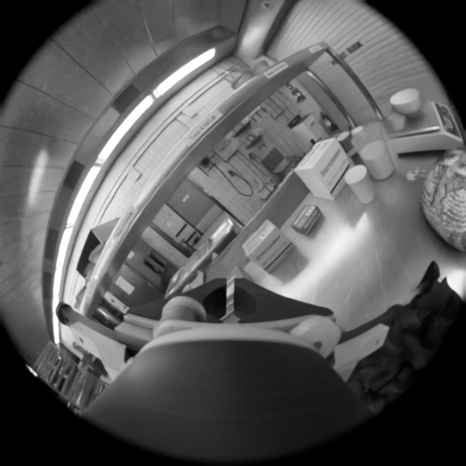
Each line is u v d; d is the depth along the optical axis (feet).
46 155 3.097
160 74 5.423
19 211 2.385
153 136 8.205
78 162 5.318
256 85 1.019
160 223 21.602
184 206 21.902
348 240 1.054
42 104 1.460
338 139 1.722
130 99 5.415
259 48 5.145
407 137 0.635
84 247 5.707
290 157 8.872
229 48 6.611
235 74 8.136
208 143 1.348
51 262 5.940
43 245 5.081
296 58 0.986
